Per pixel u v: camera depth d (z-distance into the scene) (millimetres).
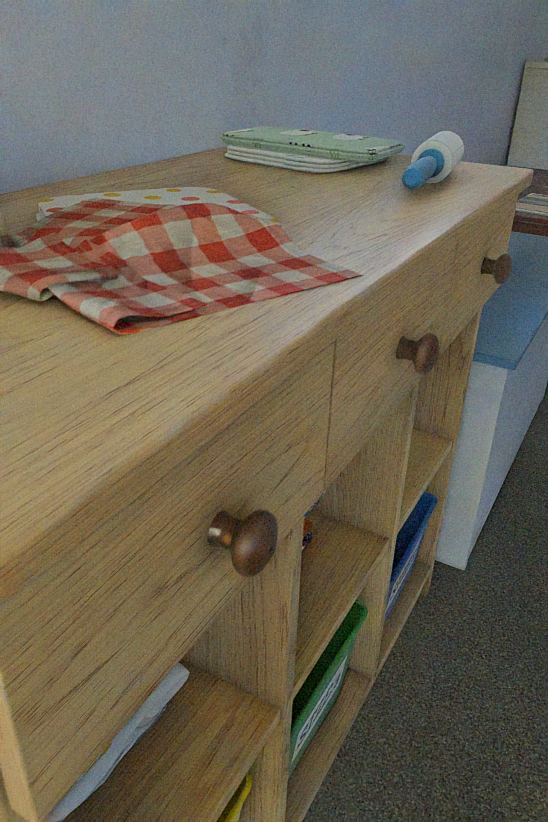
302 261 514
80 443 284
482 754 1012
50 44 718
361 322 507
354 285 473
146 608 339
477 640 1203
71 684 299
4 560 225
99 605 302
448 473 1154
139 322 398
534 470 1683
